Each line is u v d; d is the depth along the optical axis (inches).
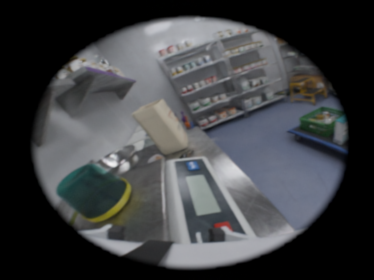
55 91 15.25
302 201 34.02
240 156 62.38
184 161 13.19
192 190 9.43
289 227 6.43
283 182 42.21
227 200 8.49
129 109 70.97
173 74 74.31
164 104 19.10
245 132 79.41
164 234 5.94
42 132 15.68
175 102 99.76
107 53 74.40
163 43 77.60
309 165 43.28
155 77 88.27
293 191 37.98
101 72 25.99
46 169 16.43
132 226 6.96
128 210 8.25
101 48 71.67
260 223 7.40
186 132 25.19
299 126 54.38
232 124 95.47
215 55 86.75
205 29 76.19
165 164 13.11
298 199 35.11
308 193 35.19
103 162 21.30
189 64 73.96
